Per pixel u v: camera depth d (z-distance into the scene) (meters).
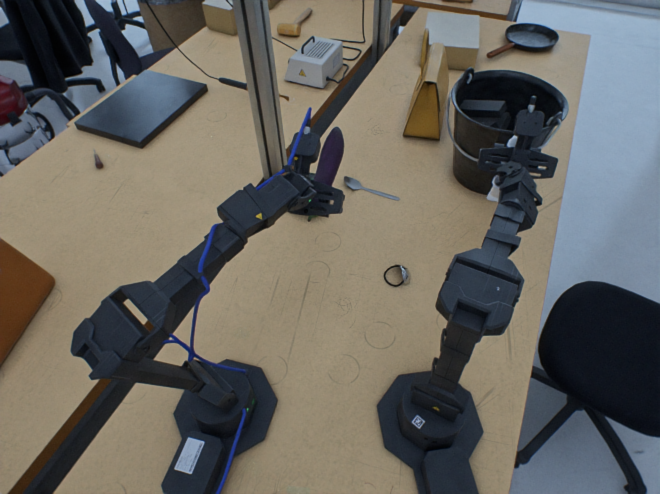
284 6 2.293
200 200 1.392
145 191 1.424
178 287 0.631
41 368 1.043
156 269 1.222
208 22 2.111
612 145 2.718
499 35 2.042
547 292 2.051
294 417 0.958
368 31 2.094
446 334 0.700
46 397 0.998
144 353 0.603
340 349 1.058
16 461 0.912
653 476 1.554
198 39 2.081
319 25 2.145
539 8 3.963
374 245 1.260
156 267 1.227
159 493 0.870
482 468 0.886
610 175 2.547
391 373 1.017
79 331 0.610
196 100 1.747
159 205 1.381
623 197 2.432
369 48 2.004
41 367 1.044
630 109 2.954
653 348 1.330
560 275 2.110
